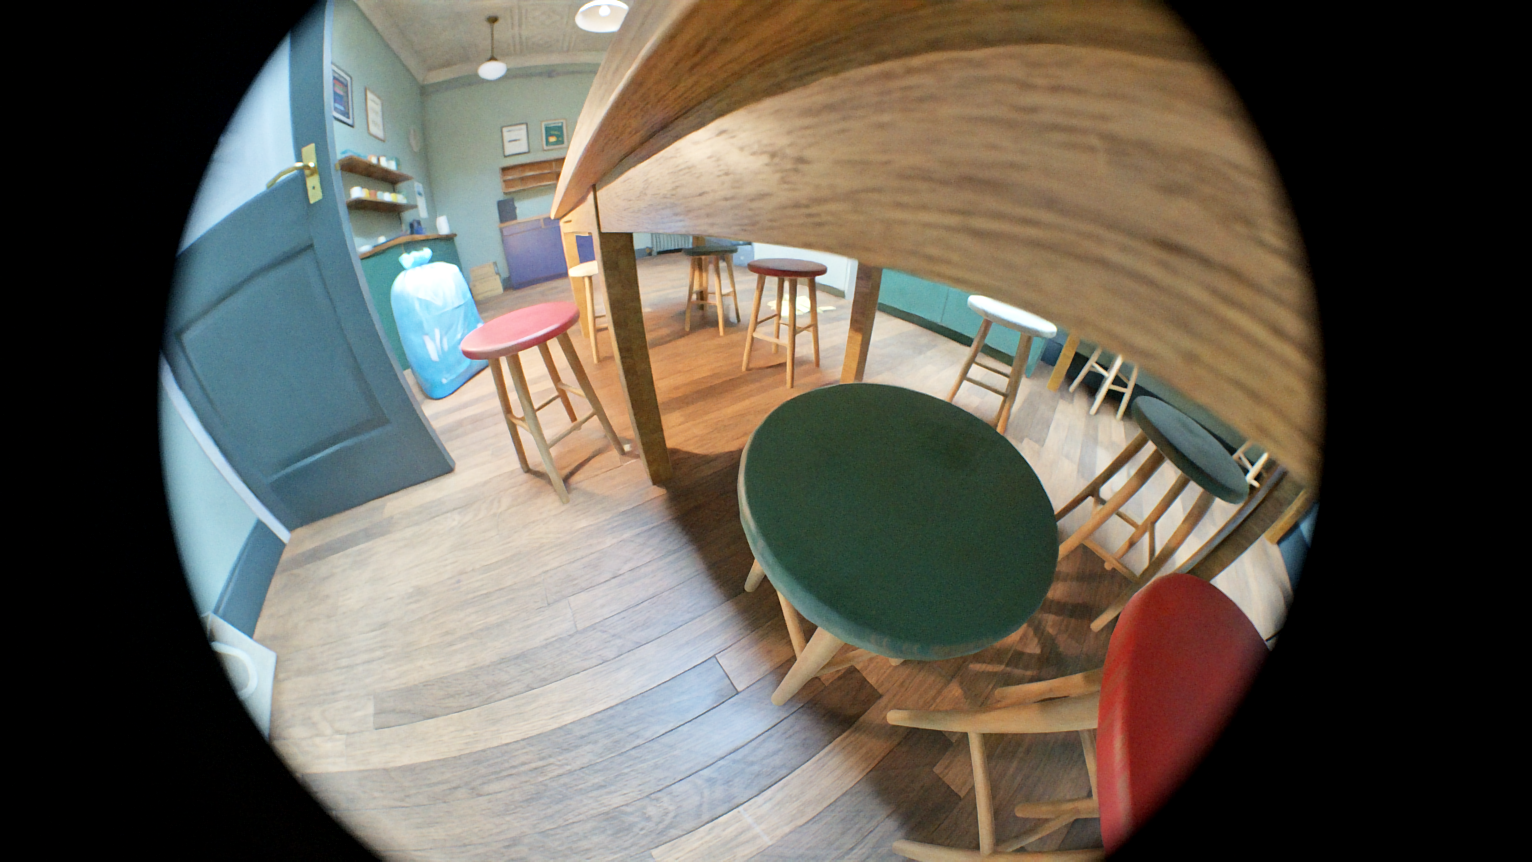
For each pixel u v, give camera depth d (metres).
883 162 0.074
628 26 0.074
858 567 0.179
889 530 0.203
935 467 0.252
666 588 0.575
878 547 0.191
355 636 0.292
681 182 0.180
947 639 0.130
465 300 1.206
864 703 0.372
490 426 1.015
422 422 0.675
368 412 0.552
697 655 0.461
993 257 0.060
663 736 0.333
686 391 1.212
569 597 0.534
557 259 3.487
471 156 2.464
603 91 0.121
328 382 0.438
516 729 0.290
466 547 0.587
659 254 4.744
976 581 0.157
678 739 0.331
